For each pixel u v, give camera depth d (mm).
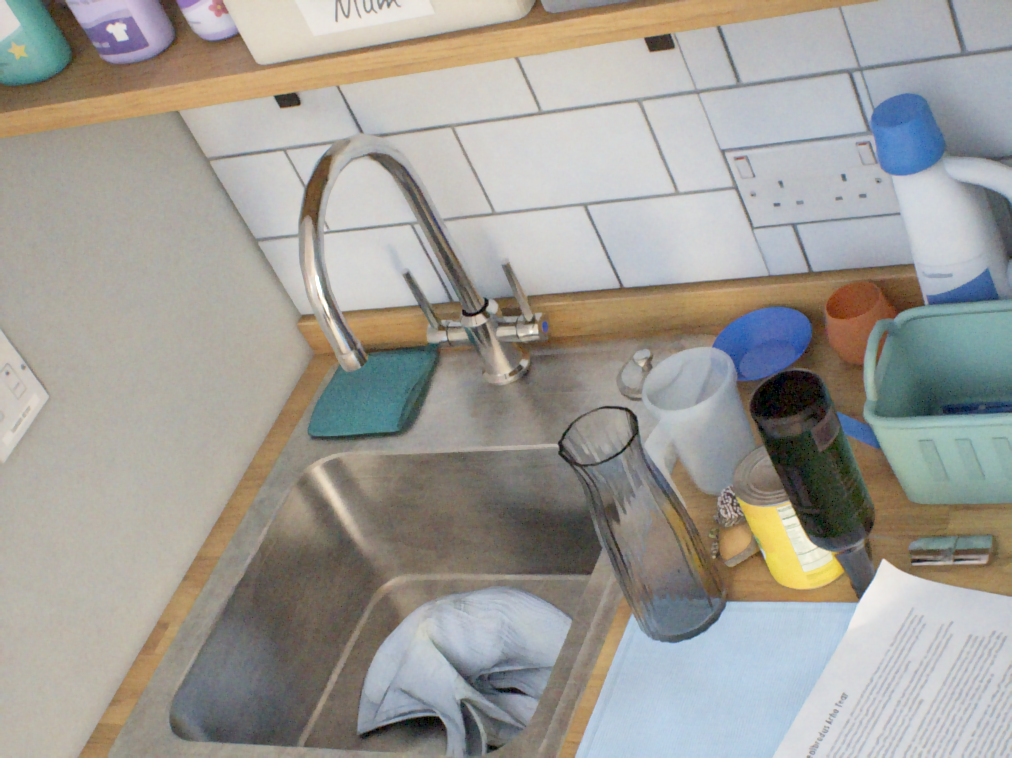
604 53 1713
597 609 1672
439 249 1868
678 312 1899
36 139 1786
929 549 1557
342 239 2008
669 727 1542
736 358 1833
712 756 1503
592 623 1662
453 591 2033
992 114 1619
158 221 1928
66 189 1818
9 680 1738
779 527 1548
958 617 1505
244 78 1528
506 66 1763
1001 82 1593
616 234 1867
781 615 1581
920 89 1625
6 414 1730
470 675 1863
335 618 2022
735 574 1640
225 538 1963
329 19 1461
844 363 1780
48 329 1792
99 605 1840
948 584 1539
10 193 1756
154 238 1922
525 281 1959
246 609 1908
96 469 1842
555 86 1760
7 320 1748
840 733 1469
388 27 1449
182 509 1947
